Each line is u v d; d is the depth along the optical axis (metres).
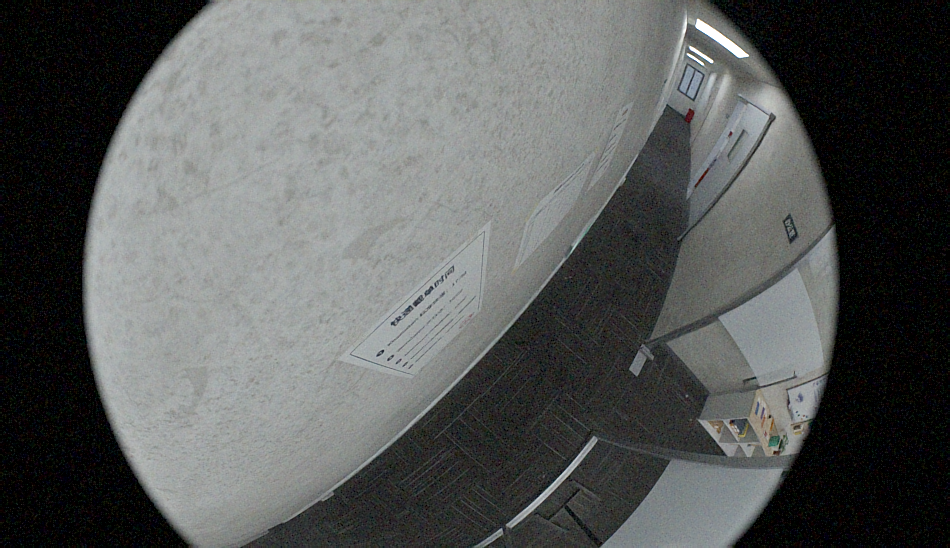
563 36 0.106
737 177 0.972
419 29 0.059
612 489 1.179
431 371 0.570
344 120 0.074
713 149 1.756
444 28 0.065
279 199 0.075
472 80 0.102
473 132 0.137
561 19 0.089
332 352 0.179
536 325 1.863
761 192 0.576
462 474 1.396
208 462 0.085
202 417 0.076
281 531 0.938
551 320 1.871
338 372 0.208
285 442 0.199
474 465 1.425
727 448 0.912
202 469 0.076
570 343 1.778
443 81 0.092
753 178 0.685
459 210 0.192
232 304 0.079
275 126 0.054
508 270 0.474
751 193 0.720
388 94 0.079
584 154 0.364
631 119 0.541
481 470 1.404
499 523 1.173
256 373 0.114
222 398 0.092
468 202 0.194
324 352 0.169
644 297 1.887
